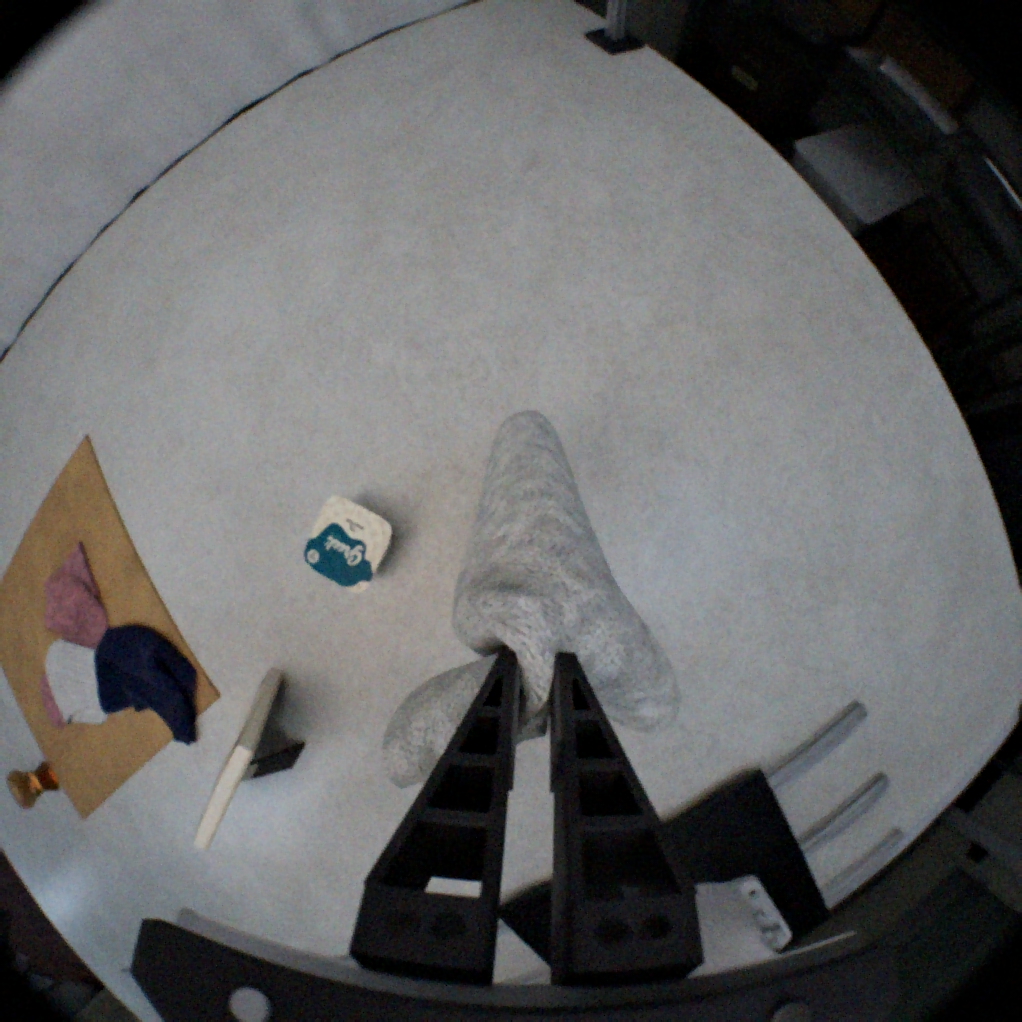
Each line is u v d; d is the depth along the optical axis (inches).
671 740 16.20
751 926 11.92
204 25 11.52
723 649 16.17
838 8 20.73
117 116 13.22
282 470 17.53
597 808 3.46
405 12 17.18
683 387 16.56
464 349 17.16
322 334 17.60
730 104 39.74
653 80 17.00
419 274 17.39
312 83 18.38
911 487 15.69
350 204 17.76
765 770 15.84
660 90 16.96
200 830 12.00
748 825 14.81
